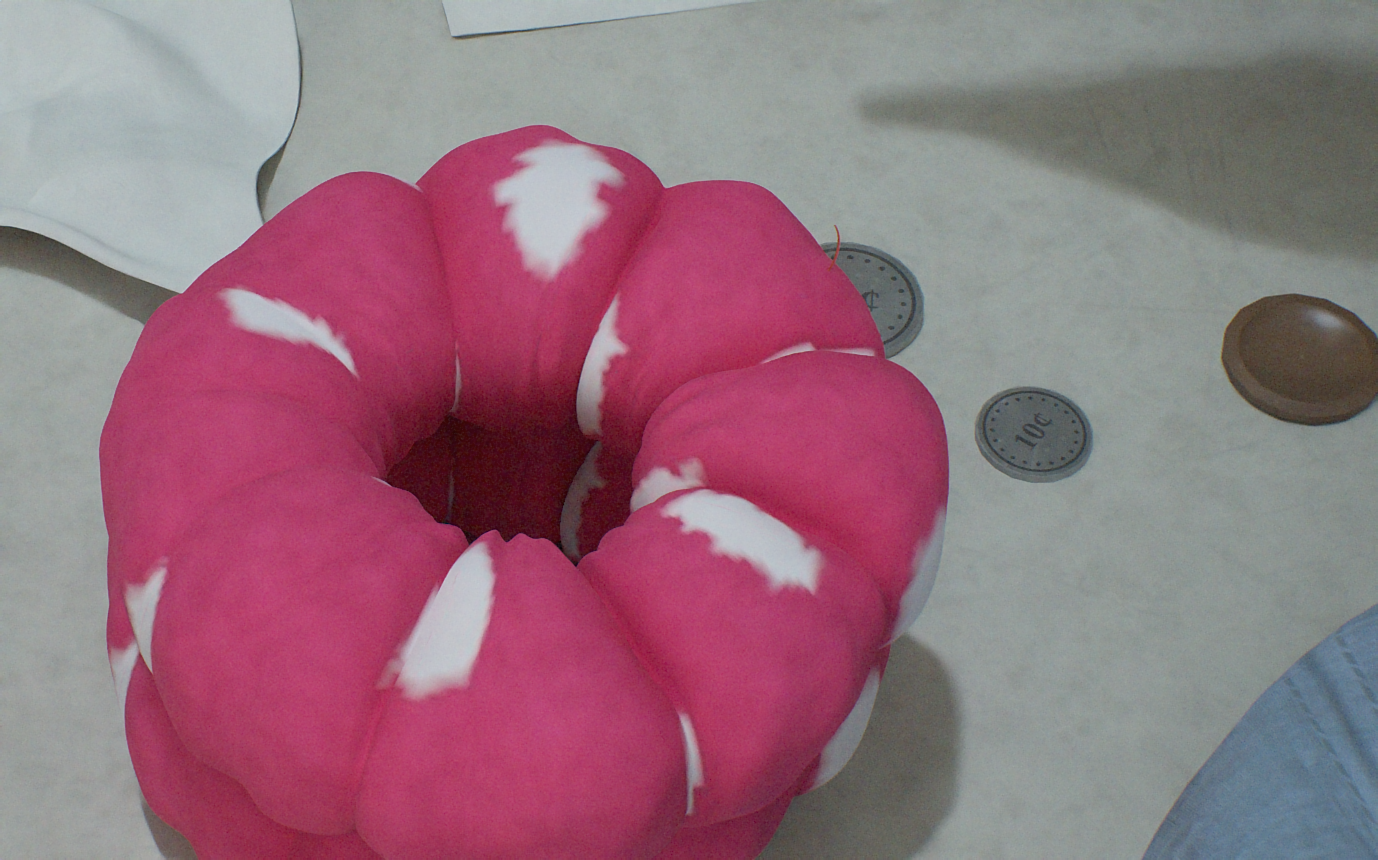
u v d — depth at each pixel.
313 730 0.432
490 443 0.508
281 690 0.433
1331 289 0.566
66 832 0.499
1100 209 0.576
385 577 0.438
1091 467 0.542
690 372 0.466
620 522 0.502
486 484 0.510
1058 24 0.603
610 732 0.425
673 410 0.460
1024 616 0.524
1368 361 0.553
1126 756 0.509
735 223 0.475
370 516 0.444
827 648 0.439
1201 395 0.552
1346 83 0.595
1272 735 0.458
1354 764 0.454
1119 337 0.559
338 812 0.438
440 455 0.509
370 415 0.468
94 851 0.498
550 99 0.591
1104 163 0.583
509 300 0.472
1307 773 0.452
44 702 0.513
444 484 0.511
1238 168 0.582
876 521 0.449
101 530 0.533
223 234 0.559
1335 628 0.524
